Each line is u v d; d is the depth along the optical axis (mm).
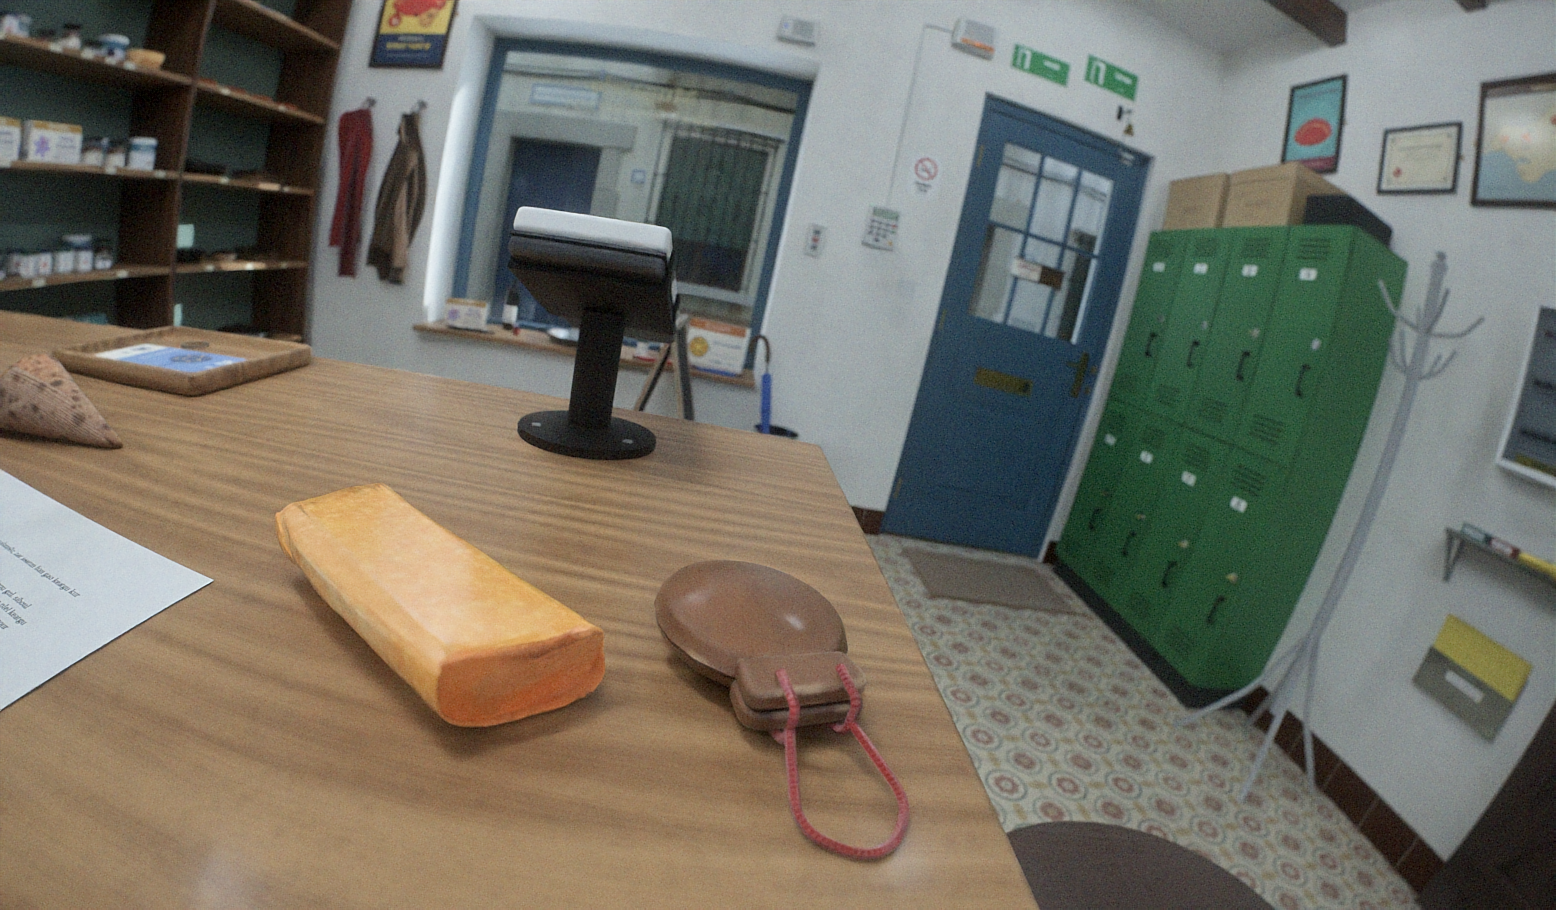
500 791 125
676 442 428
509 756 136
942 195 2585
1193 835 1313
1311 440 1627
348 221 2472
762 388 2691
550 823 120
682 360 2345
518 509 271
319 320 2638
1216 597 1892
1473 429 1191
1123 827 409
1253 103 2186
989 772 1511
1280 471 1691
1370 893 1044
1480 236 1135
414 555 164
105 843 72
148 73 1216
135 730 100
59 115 1111
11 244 1091
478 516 255
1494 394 1117
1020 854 378
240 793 99
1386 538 1489
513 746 139
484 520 252
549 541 248
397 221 2380
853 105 2453
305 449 278
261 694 127
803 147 2546
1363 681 1467
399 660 131
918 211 2607
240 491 220
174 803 89
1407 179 1399
